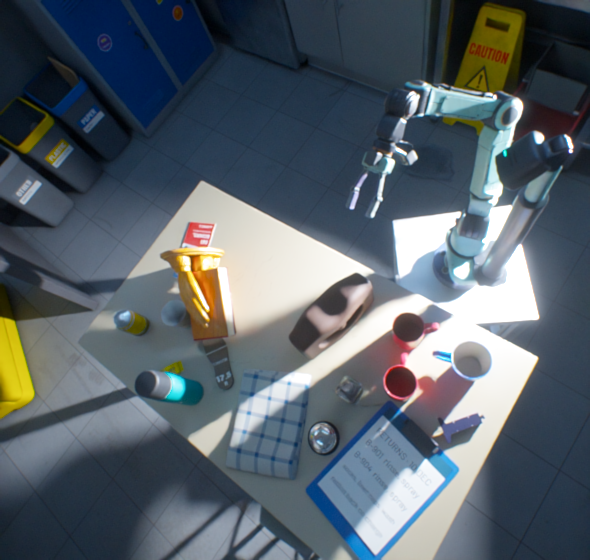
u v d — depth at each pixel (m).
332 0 1.953
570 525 1.481
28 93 2.301
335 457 1.053
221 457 1.121
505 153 0.668
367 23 1.940
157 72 2.466
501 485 1.570
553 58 1.804
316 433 1.042
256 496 1.066
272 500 1.053
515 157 0.650
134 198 2.510
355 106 2.375
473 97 0.815
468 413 1.022
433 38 1.847
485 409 1.017
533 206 0.757
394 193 2.118
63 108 2.233
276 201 2.266
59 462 2.012
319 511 1.020
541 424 1.611
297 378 1.145
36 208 2.401
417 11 1.724
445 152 2.135
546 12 1.978
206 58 2.699
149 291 1.365
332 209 2.168
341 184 2.210
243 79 2.660
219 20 2.660
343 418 1.085
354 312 1.146
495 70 1.840
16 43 2.227
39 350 2.273
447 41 1.761
